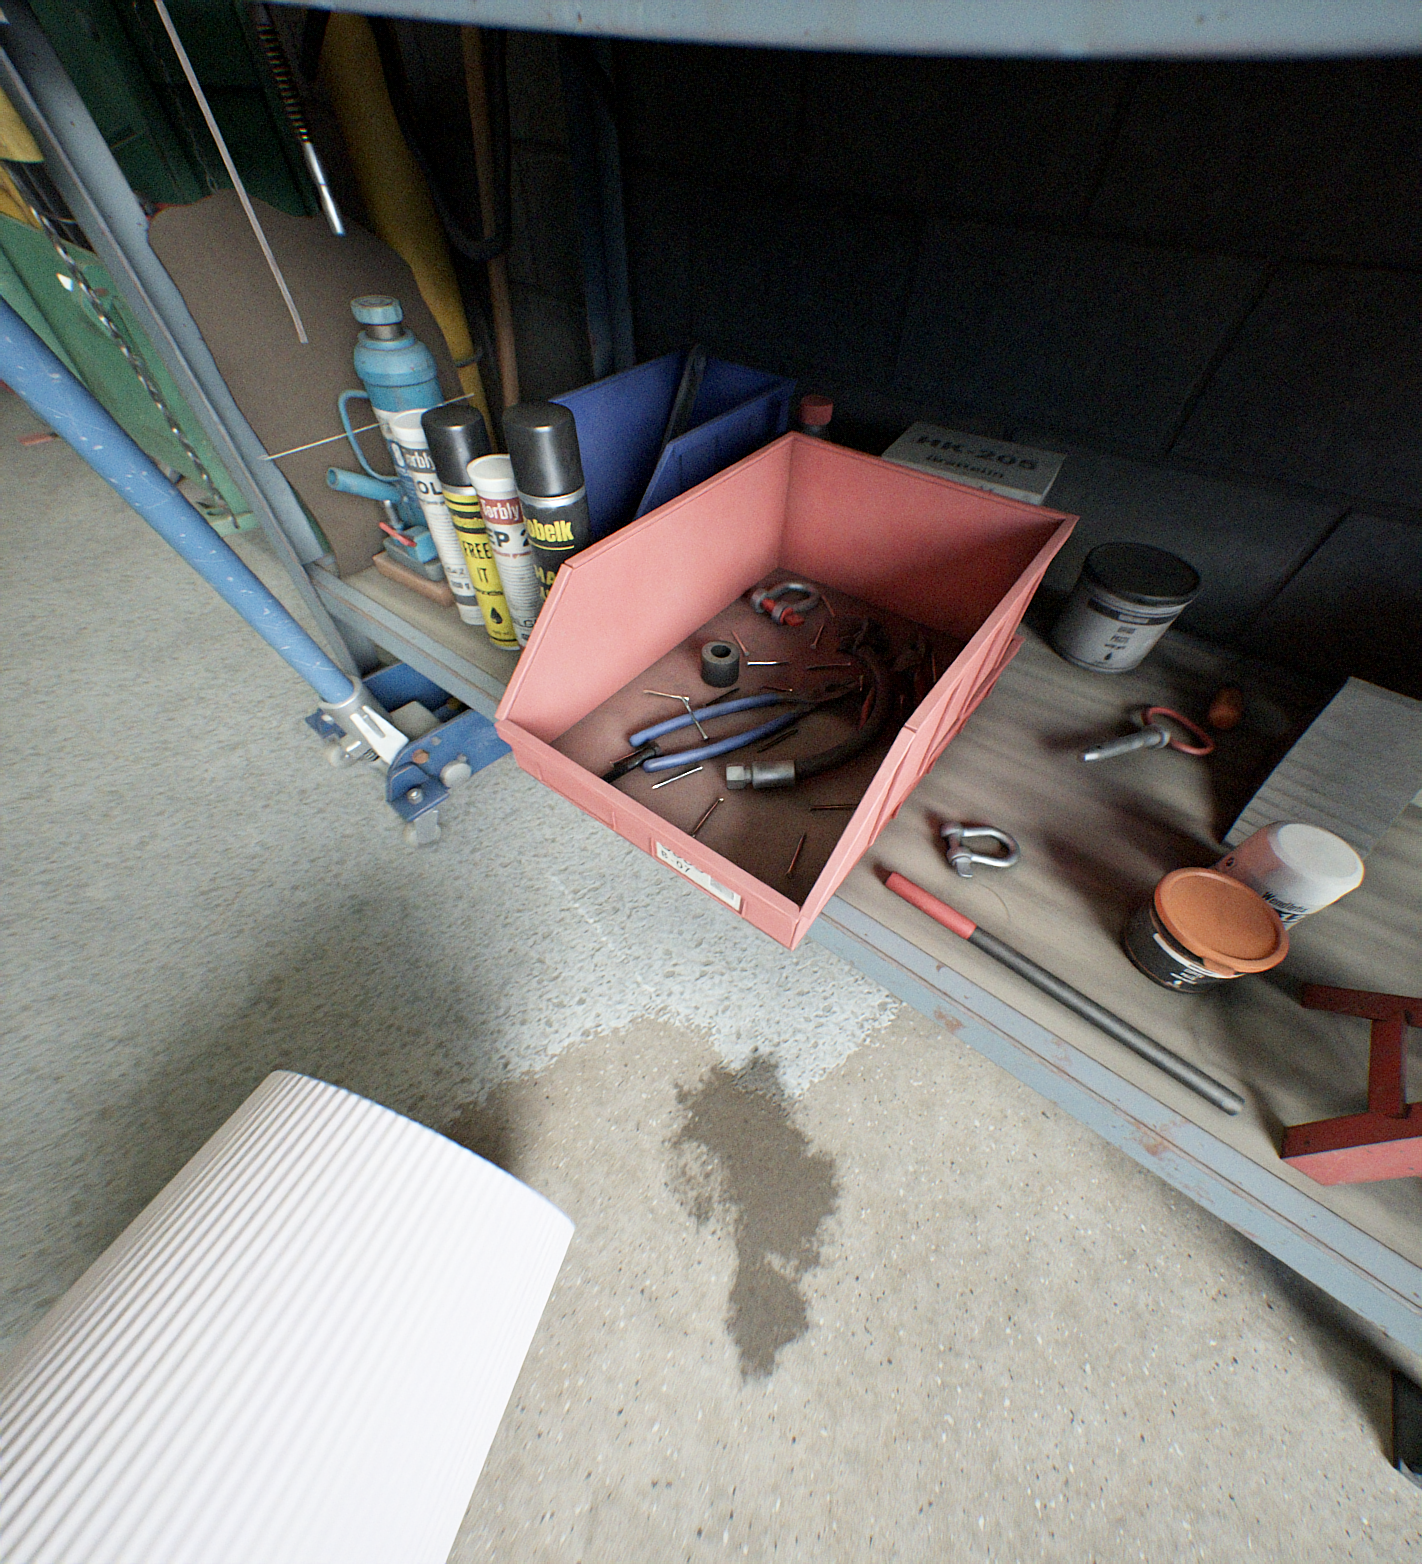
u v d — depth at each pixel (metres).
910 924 0.571
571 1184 0.618
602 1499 0.491
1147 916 0.529
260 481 0.842
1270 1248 0.460
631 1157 0.634
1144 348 0.756
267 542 1.376
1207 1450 0.520
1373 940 0.576
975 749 0.721
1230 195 0.655
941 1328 0.559
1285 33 0.162
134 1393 0.315
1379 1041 0.469
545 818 0.910
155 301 0.695
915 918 0.576
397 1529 0.337
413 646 0.815
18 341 0.432
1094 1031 0.513
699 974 0.761
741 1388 0.530
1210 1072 0.496
